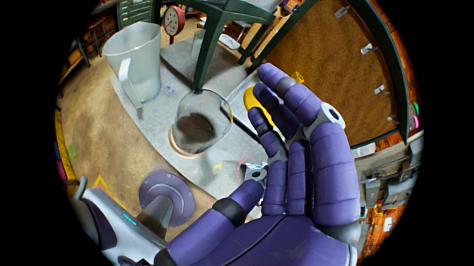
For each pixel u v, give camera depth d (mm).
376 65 139
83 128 366
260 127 89
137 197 572
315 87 390
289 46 334
